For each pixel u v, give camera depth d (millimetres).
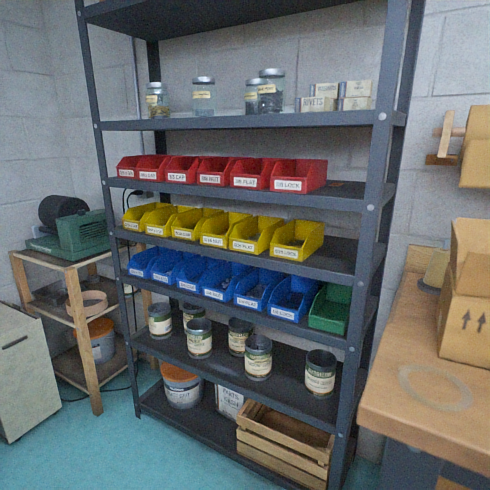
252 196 946
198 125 969
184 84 1341
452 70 897
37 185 1751
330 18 1009
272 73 888
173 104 1397
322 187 981
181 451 1477
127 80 1487
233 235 1074
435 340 726
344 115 759
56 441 1533
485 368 634
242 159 1090
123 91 1518
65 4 1543
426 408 548
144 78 1435
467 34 860
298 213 1252
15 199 1671
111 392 1822
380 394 578
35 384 1527
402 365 649
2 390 1405
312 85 964
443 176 979
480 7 836
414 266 1074
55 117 1772
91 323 1886
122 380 1911
